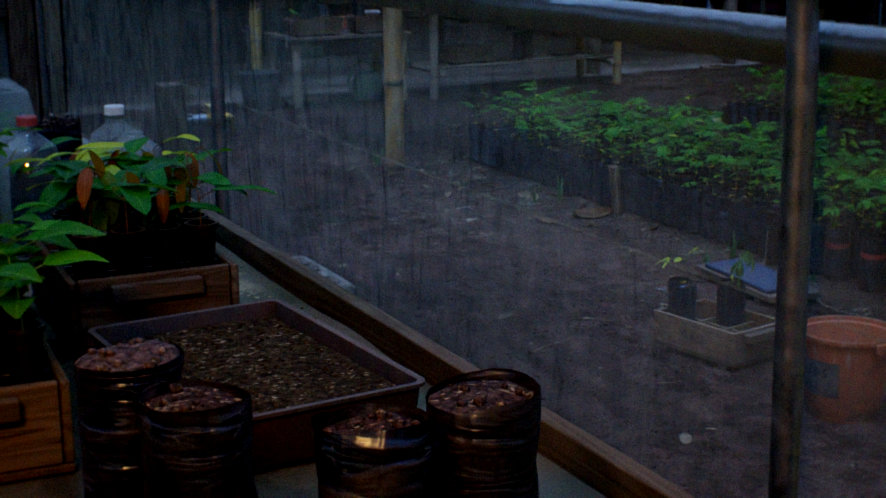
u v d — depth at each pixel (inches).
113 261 73.04
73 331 69.93
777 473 50.77
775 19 53.07
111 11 422.24
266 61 485.77
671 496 49.86
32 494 54.47
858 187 203.91
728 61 463.48
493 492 42.33
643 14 59.84
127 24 479.42
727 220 224.26
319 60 486.93
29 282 56.63
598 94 395.89
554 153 267.10
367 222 243.10
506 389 43.98
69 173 70.20
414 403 58.80
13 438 54.87
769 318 169.79
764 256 216.05
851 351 145.77
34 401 54.90
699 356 168.39
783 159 48.64
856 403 147.69
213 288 72.42
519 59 411.47
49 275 74.30
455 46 407.81
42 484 55.28
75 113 371.85
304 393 59.22
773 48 52.59
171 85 178.35
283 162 299.35
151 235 71.96
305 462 57.37
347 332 73.74
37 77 159.96
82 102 391.77
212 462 41.69
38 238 56.58
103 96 403.54
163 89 177.92
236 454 42.14
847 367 146.42
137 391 45.09
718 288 171.03
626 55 491.32
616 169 246.90
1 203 106.66
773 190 229.42
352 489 40.07
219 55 103.81
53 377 56.49
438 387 44.38
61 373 56.07
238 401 42.06
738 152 263.81
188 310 72.11
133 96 402.83
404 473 40.04
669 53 495.96
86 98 399.86
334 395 58.91
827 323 154.67
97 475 45.96
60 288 71.52
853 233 203.30
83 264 70.49
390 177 282.63
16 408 54.04
